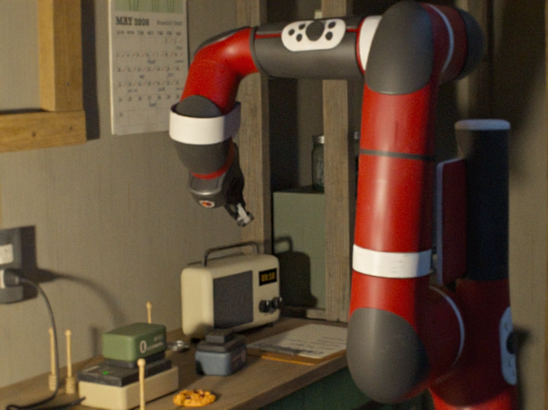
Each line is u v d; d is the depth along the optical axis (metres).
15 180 2.242
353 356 1.628
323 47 1.790
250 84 2.892
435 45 1.570
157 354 2.139
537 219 3.606
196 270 2.537
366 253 1.591
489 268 1.731
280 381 2.237
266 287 2.669
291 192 2.955
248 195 2.925
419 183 1.570
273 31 1.843
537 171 3.591
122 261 2.541
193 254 2.775
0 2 2.185
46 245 2.326
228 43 1.882
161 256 2.664
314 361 2.373
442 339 1.663
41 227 2.312
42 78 2.285
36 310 2.306
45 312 2.330
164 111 2.643
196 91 1.864
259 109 2.885
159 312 2.665
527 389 3.672
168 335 2.651
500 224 1.730
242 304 2.602
